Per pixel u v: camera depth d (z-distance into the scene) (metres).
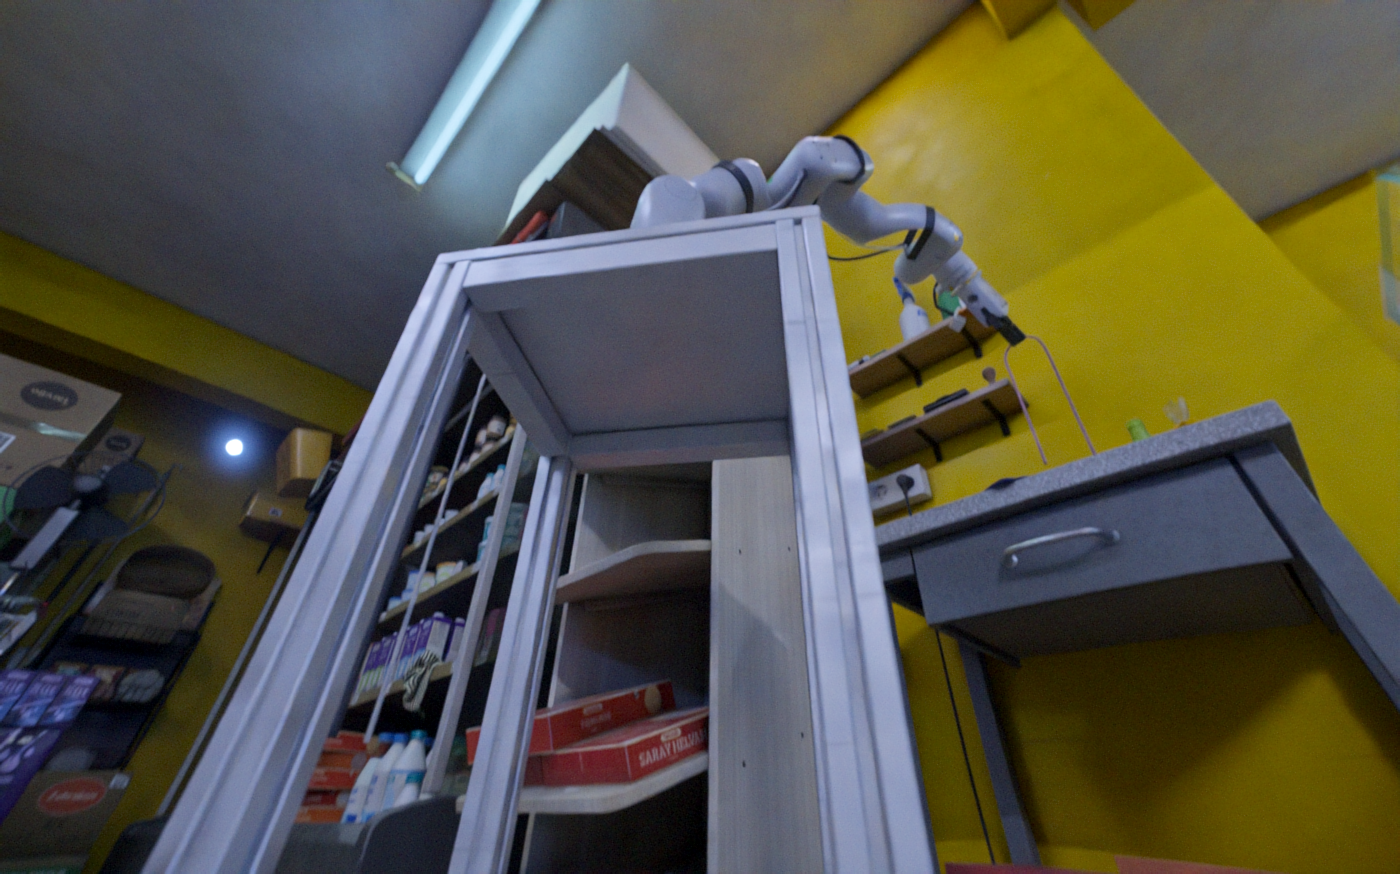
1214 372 1.111
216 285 3.492
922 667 1.263
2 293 3.133
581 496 1.440
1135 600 0.792
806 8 2.225
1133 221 1.358
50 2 2.355
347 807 1.509
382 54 2.413
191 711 3.567
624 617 1.362
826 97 2.487
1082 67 1.673
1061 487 0.795
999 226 1.637
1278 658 0.898
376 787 1.457
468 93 2.422
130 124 2.718
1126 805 0.945
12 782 1.847
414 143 2.639
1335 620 0.794
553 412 0.747
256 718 0.334
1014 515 0.862
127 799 3.283
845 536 0.337
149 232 3.201
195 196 3.002
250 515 3.898
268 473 4.341
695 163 2.364
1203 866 0.597
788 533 1.167
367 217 3.059
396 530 0.426
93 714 3.296
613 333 0.639
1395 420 0.926
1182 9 2.220
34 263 3.268
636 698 1.002
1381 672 0.795
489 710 0.599
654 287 0.535
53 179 2.974
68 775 2.696
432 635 1.831
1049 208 1.541
